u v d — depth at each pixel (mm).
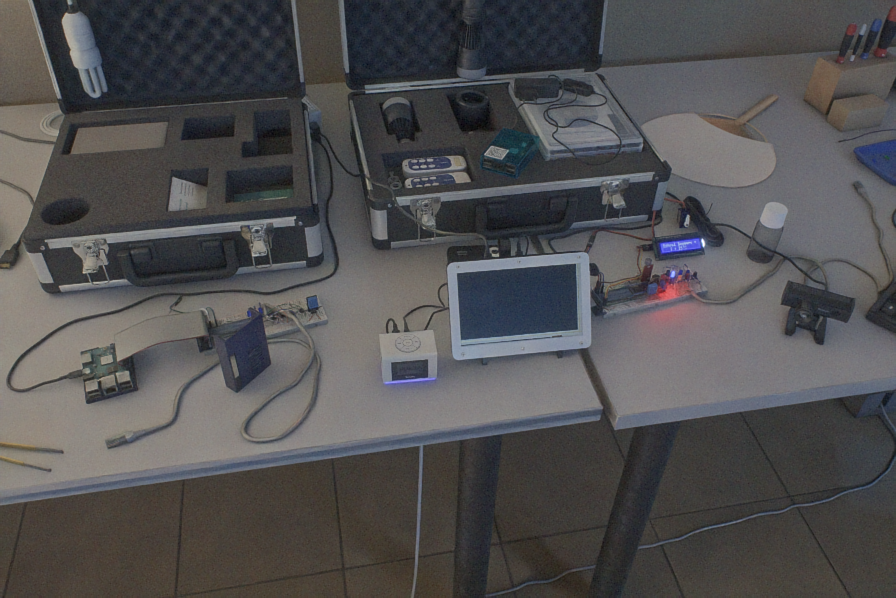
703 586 1588
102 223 1050
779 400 1003
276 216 1088
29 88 1522
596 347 1048
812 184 1345
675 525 1691
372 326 1070
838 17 1753
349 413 958
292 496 1727
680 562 1627
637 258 1171
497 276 1000
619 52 1709
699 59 1758
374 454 1814
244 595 1557
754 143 1430
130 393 975
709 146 1423
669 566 1622
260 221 1081
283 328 1051
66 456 904
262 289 1122
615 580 1409
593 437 1862
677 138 1442
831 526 1696
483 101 1343
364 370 1010
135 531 1657
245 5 1262
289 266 1141
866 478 1789
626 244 1213
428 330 996
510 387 993
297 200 1096
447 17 1353
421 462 1107
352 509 1706
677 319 1091
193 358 1020
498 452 1128
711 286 1144
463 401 975
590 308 1085
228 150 1189
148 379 992
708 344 1056
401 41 1360
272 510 1700
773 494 1753
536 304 1014
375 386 990
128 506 1701
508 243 1011
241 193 1165
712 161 1386
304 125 1317
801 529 1689
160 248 1077
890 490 1766
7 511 1687
